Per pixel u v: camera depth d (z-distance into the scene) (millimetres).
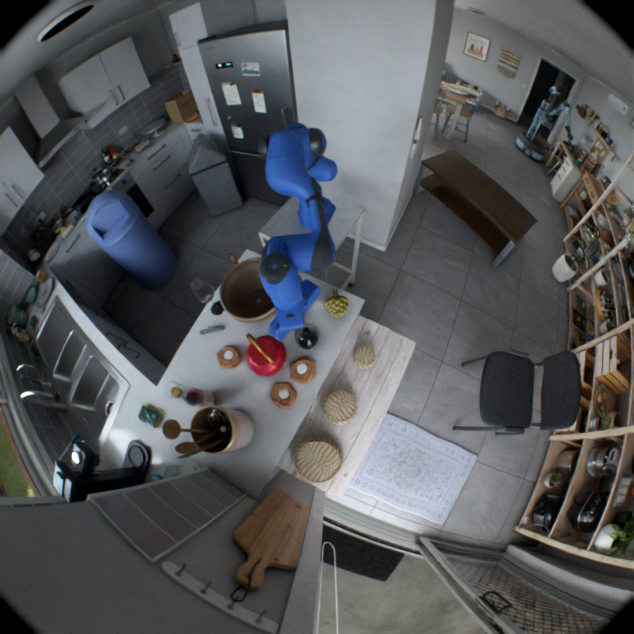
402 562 1340
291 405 971
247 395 1005
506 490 1461
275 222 1337
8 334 993
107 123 1548
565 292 2052
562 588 402
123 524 313
